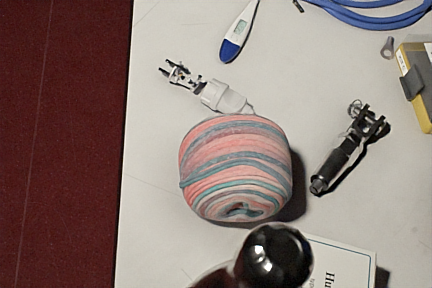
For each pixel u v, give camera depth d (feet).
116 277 2.442
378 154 2.913
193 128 2.526
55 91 5.604
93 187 5.336
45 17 5.872
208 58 2.918
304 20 3.123
